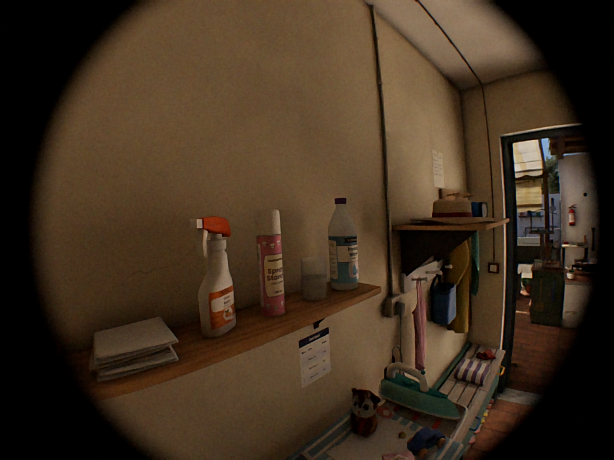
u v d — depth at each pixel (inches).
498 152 69.08
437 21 44.59
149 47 18.45
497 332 71.41
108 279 16.88
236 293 23.96
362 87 38.56
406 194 47.65
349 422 31.32
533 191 159.01
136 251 18.28
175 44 19.90
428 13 42.18
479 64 59.23
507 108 65.89
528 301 147.09
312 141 31.04
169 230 19.99
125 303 17.60
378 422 29.98
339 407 34.02
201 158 21.83
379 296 40.87
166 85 19.62
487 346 73.58
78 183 15.60
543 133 62.13
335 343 33.49
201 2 21.19
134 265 18.15
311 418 30.32
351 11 37.36
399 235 45.58
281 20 27.82
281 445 27.00
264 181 26.26
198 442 20.58
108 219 16.98
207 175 22.20
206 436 21.16
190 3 20.47
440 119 61.79
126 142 17.75
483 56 55.44
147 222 18.86
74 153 15.33
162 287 19.51
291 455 26.39
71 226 15.30
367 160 39.02
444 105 64.59
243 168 24.64
